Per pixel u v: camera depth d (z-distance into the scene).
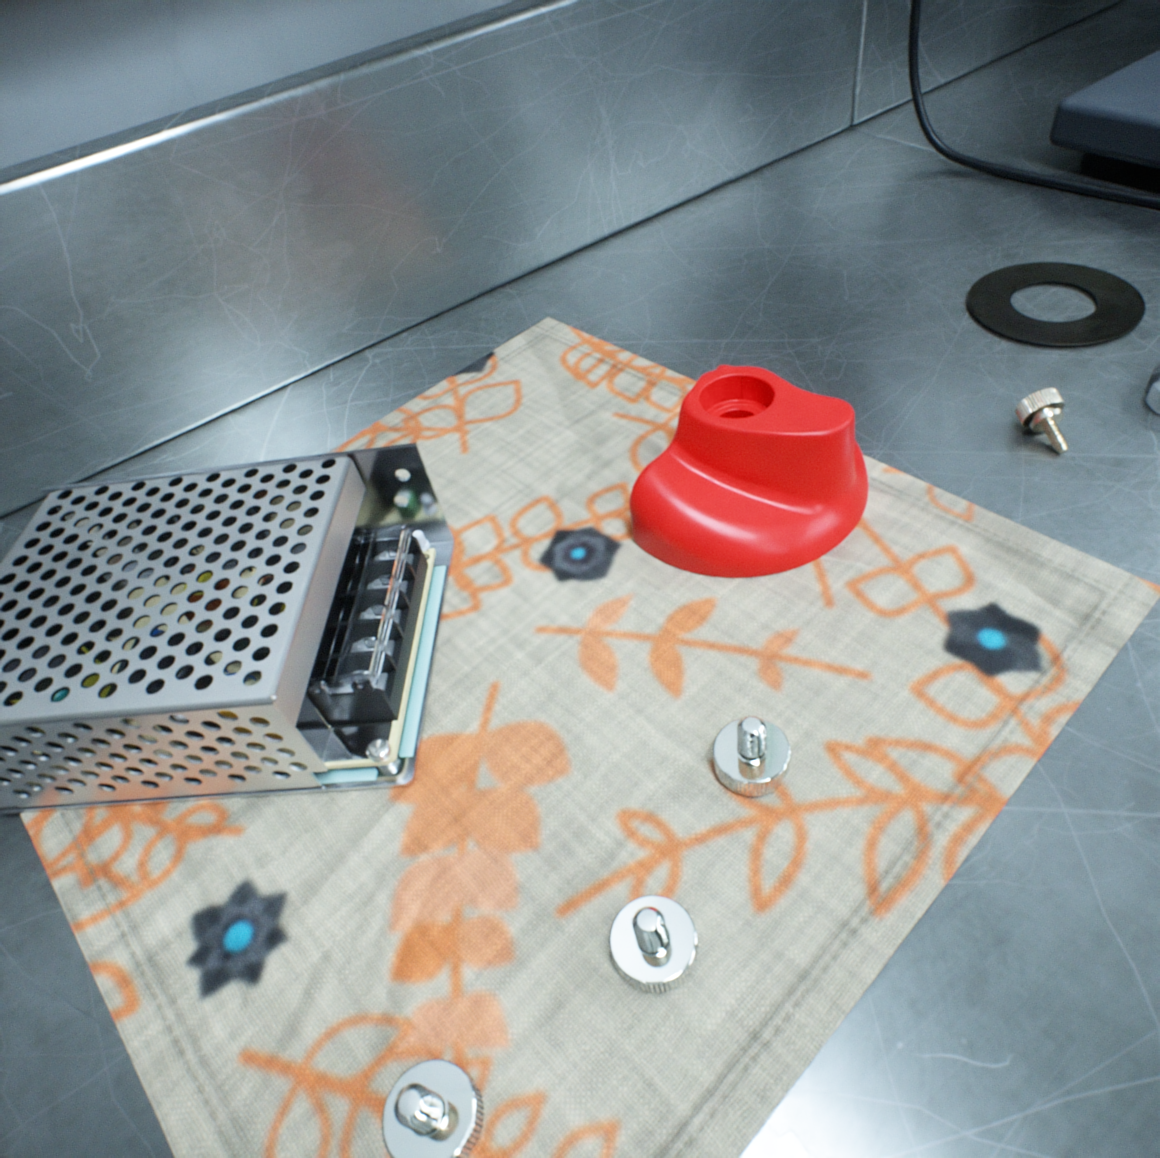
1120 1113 0.124
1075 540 0.201
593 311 0.308
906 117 0.393
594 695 0.189
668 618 0.201
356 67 0.256
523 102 0.292
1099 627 0.182
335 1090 0.140
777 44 0.341
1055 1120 0.125
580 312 0.309
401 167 0.281
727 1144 0.127
